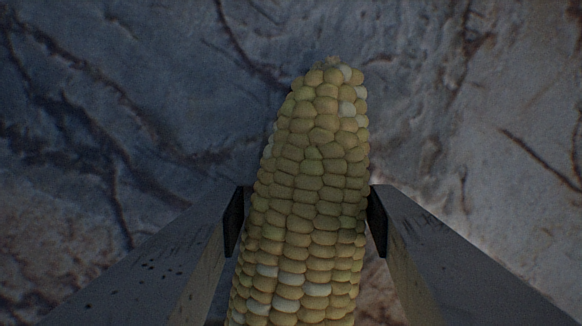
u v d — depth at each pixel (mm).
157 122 173
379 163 178
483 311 81
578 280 187
